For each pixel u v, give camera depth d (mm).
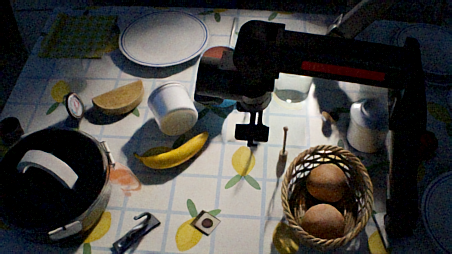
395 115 757
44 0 2202
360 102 1169
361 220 1035
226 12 1518
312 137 1223
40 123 1244
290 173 1075
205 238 1056
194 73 1352
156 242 1049
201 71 785
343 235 1056
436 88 1336
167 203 1107
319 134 1229
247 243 1051
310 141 1215
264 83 798
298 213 1090
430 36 1428
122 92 1266
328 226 1013
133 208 1098
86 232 1060
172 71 1357
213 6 1803
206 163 1173
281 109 1276
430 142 1134
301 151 1197
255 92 791
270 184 1140
